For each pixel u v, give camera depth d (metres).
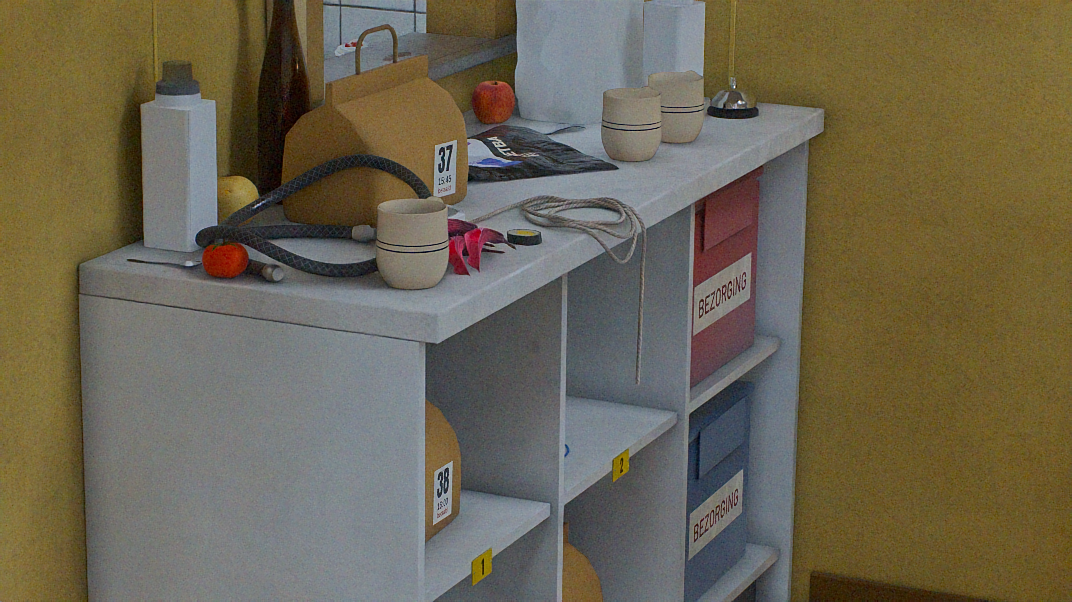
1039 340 4.586
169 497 3.606
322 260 3.614
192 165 3.620
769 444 4.815
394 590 3.495
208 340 3.523
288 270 3.562
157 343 3.557
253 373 3.506
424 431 3.439
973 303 4.619
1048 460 4.629
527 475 3.923
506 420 3.916
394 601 3.498
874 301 4.692
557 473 3.902
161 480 3.605
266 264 3.509
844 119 4.637
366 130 3.732
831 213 4.687
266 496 3.542
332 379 3.459
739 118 4.548
